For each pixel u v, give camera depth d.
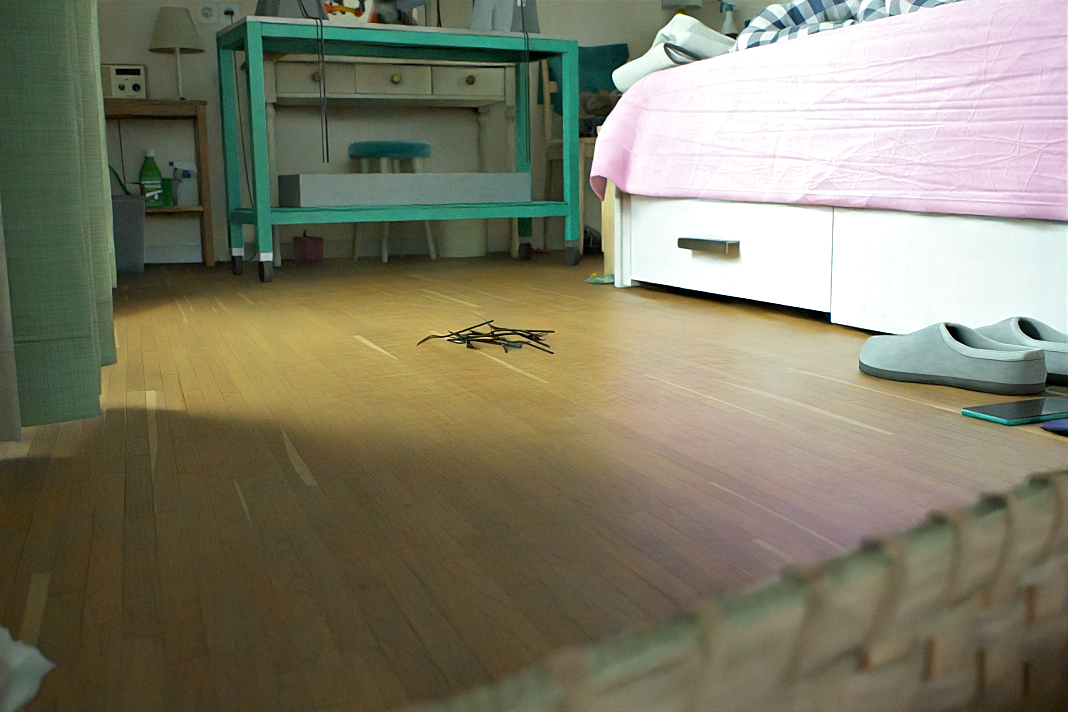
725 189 2.334
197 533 0.866
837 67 1.965
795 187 2.085
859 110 1.893
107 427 1.266
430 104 4.358
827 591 0.277
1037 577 0.364
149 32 4.117
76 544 0.844
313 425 1.260
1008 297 1.611
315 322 2.252
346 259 4.314
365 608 0.706
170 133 4.193
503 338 1.873
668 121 2.587
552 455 1.102
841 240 1.981
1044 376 1.368
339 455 1.115
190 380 1.576
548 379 1.539
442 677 0.604
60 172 1.024
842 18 2.651
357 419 1.290
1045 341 1.430
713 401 1.364
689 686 0.245
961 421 1.229
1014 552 0.338
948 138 1.681
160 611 0.706
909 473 1.013
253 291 2.980
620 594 0.723
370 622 0.682
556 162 4.756
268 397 1.436
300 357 1.779
